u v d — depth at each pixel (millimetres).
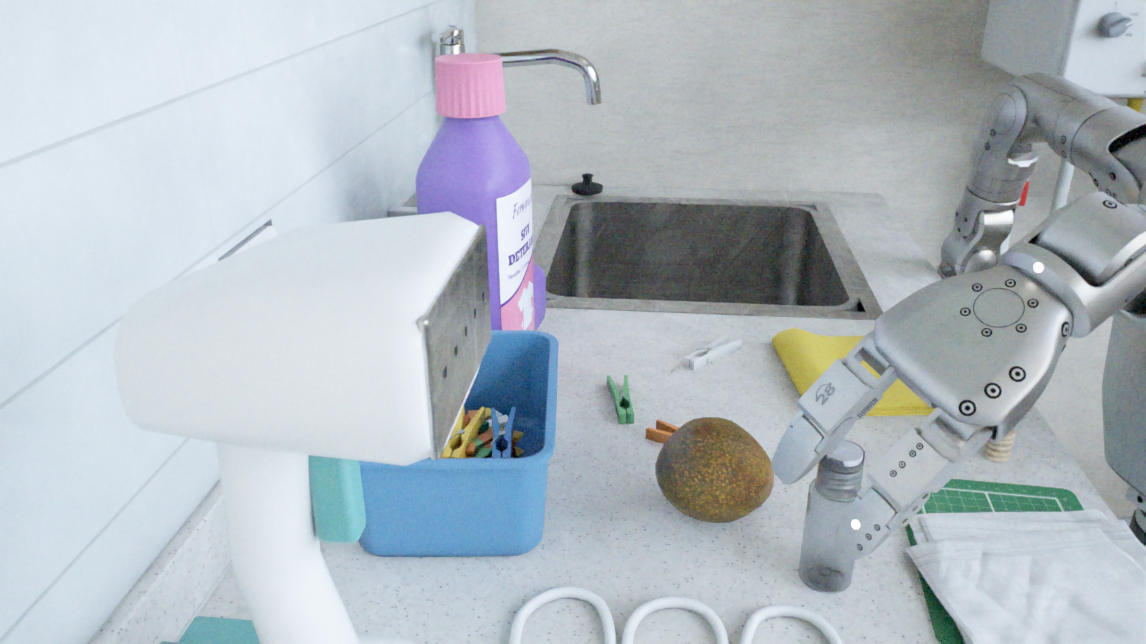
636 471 700
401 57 974
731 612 559
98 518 472
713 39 1331
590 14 1334
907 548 605
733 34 1325
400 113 978
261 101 642
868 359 498
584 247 1379
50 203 426
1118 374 775
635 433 751
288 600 368
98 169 461
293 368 280
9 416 404
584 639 538
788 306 987
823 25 1307
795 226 1331
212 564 577
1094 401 1511
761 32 1320
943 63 1312
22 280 409
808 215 1304
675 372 850
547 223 1253
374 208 903
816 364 818
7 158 397
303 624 374
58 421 437
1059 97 878
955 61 1309
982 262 1045
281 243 322
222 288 296
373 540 596
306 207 731
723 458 598
